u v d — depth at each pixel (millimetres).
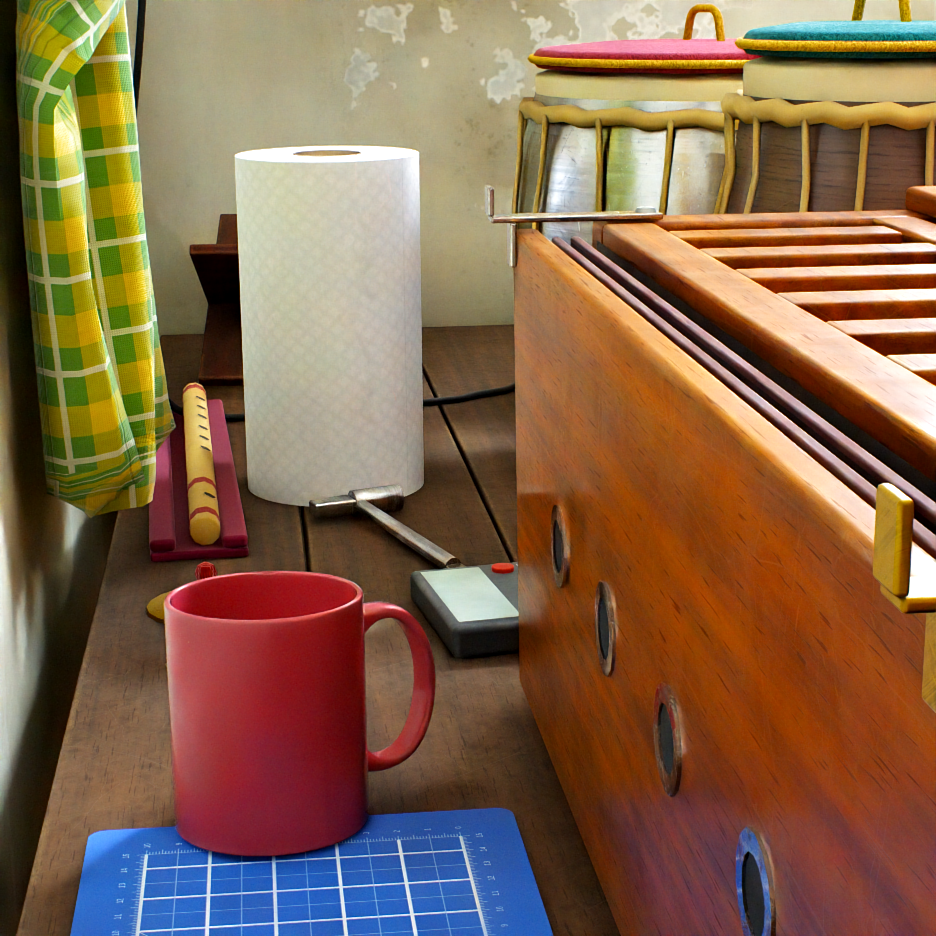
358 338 1224
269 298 1226
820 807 401
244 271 1243
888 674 352
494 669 950
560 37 1880
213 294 1670
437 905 701
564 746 762
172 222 1882
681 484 522
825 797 397
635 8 1881
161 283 1896
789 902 430
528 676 861
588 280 691
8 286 995
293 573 792
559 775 780
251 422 1268
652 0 1881
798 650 412
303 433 1238
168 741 862
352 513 1217
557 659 769
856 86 971
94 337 963
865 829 371
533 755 844
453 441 1428
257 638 718
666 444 539
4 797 907
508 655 970
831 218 844
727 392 499
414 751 803
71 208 939
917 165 972
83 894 712
